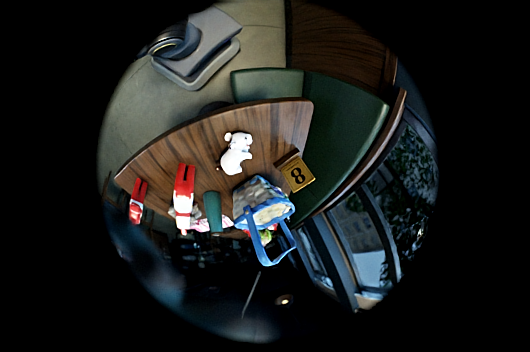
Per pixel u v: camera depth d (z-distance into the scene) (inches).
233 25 4.61
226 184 11.70
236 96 14.51
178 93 19.13
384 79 4.56
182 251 112.94
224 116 6.26
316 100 15.18
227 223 20.57
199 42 5.09
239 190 11.69
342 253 28.56
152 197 8.01
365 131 10.06
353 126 11.54
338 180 18.45
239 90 13.80
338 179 18.33
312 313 24.29
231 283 155.06
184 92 20.00
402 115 6.05
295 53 17.61
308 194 30.78
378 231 14.50
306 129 9.76
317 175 23.94
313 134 19.91
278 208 15.10
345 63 9.03
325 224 37.97
